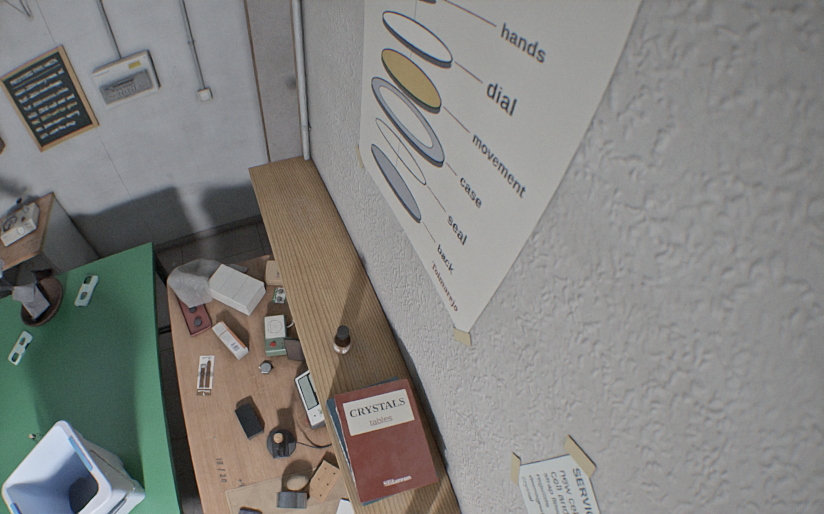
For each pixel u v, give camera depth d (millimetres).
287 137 2091
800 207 56
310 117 931
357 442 653
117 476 961
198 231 2655
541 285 301
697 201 123
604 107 163
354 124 637
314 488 1101
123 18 1169
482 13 221
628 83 135
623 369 219
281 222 960
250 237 2693
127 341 1338
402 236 603
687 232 137
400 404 679
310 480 1134
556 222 256
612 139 169
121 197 2137
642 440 205
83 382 1272
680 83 100
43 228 1719
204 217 2551
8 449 1156
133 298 1422
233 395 1275
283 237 937
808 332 64
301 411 1240
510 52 218
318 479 1130
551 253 275
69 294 1457
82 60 1270
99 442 1170
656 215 157
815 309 58
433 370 634
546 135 227
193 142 1974
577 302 259
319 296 856
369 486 618
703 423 145
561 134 212
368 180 673
